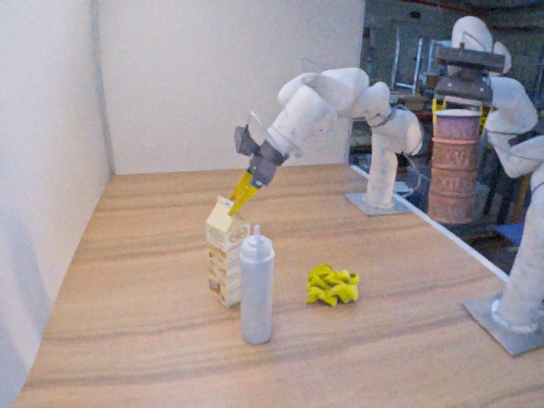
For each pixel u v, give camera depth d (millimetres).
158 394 619
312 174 1737
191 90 1584
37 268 747
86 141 1255
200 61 1546
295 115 686
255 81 1637
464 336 766
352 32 1656
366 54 14095
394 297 896
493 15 10563
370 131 6614
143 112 1571
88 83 1310
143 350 715
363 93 961
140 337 747
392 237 1180
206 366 686
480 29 667
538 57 9246
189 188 1522
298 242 1130
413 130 1162
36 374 623
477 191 2733
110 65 1462
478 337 760
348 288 835
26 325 645
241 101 1657
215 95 1618
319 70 1690
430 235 1200
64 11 979
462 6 10563
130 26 1421
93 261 999
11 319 587
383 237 1178
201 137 1678
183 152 1686
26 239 704
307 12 1572
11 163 652
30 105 755
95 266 978
